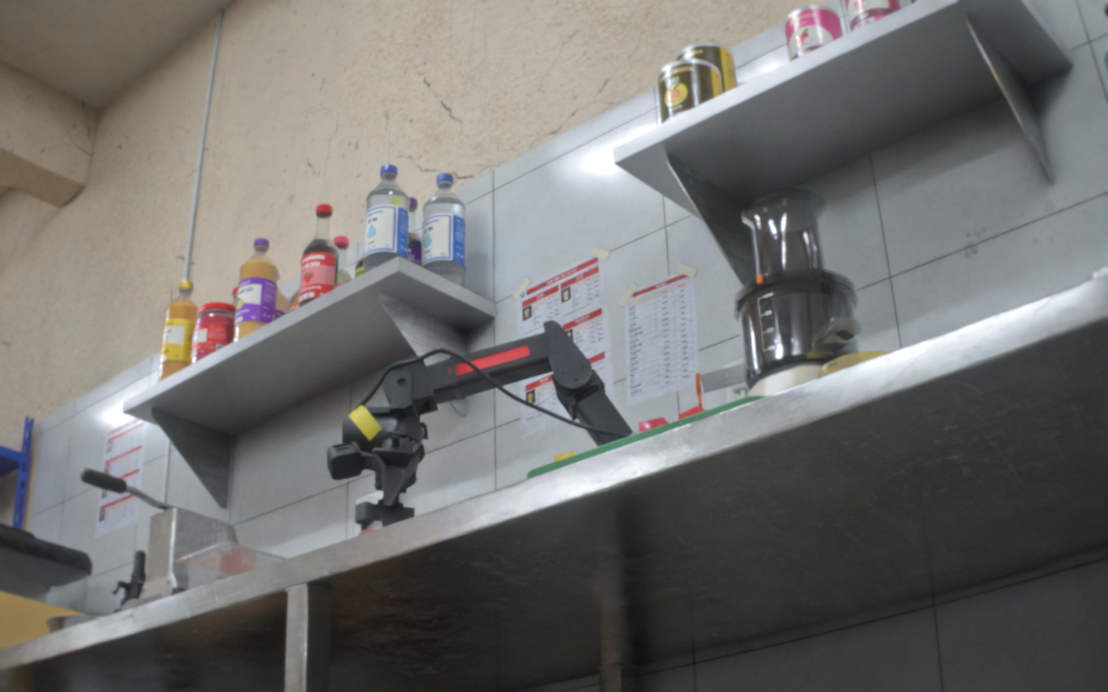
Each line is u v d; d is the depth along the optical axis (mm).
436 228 2568
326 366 2722
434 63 2969
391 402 2010
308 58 3356
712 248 2246
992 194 1910
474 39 2897
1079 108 1848
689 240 2286
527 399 2424
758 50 2318
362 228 2945
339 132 3138
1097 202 1785
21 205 4407
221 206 3407
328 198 3076
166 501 3136
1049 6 1933
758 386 1691
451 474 2496
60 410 3680
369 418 2006
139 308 3540
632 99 2493
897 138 2049
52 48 3887
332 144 3141
